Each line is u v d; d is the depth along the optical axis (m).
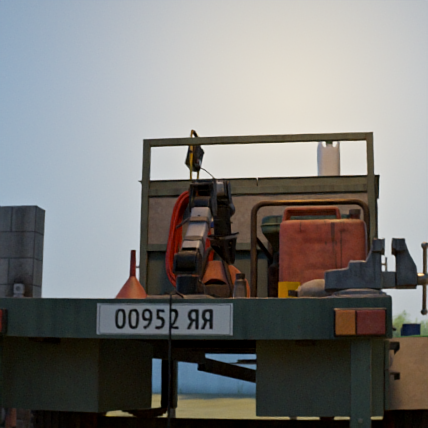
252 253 3.904
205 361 5.218
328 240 3.546
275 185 4.751
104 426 3.992
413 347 3.552
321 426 3.836
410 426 3.501
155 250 4.744
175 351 4.440
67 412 3.757
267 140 4.759
